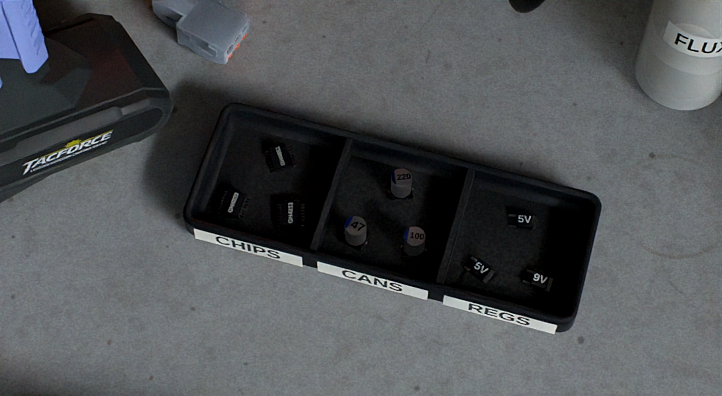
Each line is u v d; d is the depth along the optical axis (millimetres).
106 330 527
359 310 532
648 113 573
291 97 574
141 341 525
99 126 537
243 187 551
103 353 523
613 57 585
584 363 524
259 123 562
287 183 552
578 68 582
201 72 579
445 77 579
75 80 532
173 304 532
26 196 552
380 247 540
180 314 531
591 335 529
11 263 539
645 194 556
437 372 521
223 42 570
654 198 555
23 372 519
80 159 546
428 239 542
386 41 587
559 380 521
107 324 528
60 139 529
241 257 541
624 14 595
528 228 543
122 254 541
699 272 541
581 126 570
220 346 525
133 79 547
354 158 557
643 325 531
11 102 509
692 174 561
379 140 552
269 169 554
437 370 522
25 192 553
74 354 523
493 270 536
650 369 523
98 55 550
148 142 564
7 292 534
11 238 544
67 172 557
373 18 592
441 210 547
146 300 533
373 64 582
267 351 524
